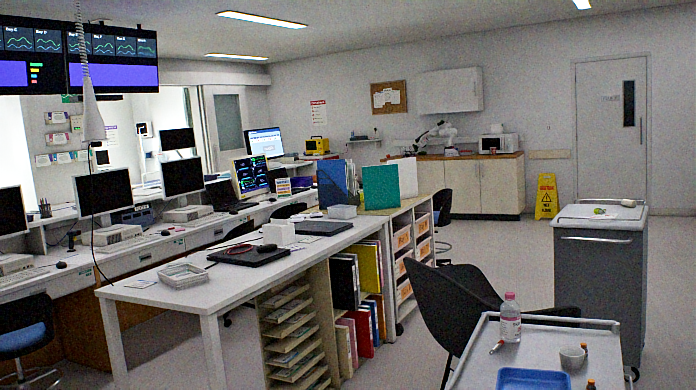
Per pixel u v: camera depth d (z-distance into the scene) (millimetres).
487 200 6935
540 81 6862
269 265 2511
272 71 8939
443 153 7699
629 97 6388
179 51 6624
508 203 6804
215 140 7787
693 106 6056
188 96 7835
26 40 3683
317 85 8552
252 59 8195
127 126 10768
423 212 4198
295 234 3139
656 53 6145
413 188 4069
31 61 3737
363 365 3285
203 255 2813
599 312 2775
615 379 1291
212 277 2389
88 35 4114
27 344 2638
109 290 2313
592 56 6499
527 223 6678
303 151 8926
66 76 4011
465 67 7317
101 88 4285
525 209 7254
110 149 10414
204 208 4527
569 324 2058
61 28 3907
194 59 7544
